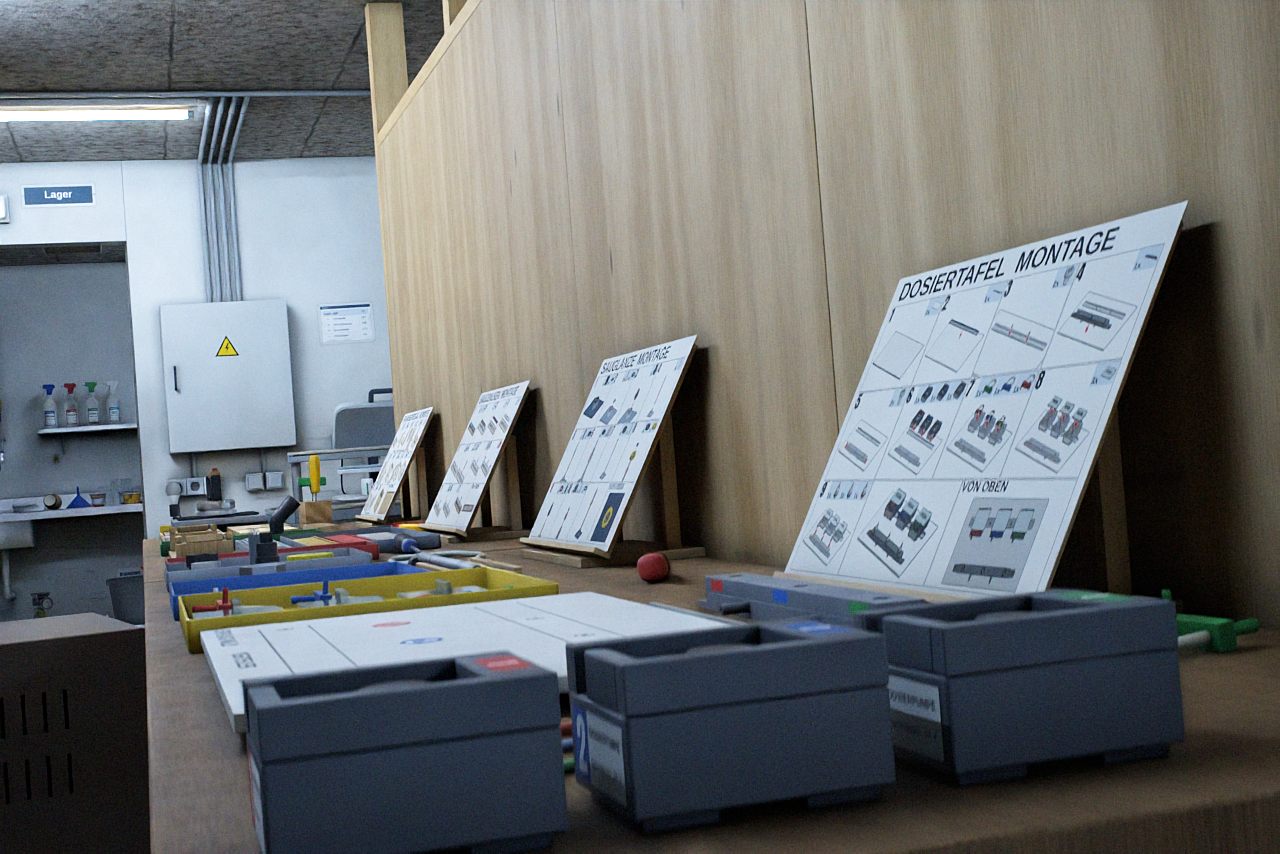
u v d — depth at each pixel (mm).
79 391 9154
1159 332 1129
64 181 6320
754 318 1859
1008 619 639
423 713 568
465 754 572
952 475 1203
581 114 2492
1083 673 646
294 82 5326
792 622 685
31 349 9088
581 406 2606
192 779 774
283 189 6568
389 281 4427
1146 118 1126
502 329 3122
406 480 4121
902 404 1341
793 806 623
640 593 1591
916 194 1460
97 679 1974
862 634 626
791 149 1724
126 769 1985
